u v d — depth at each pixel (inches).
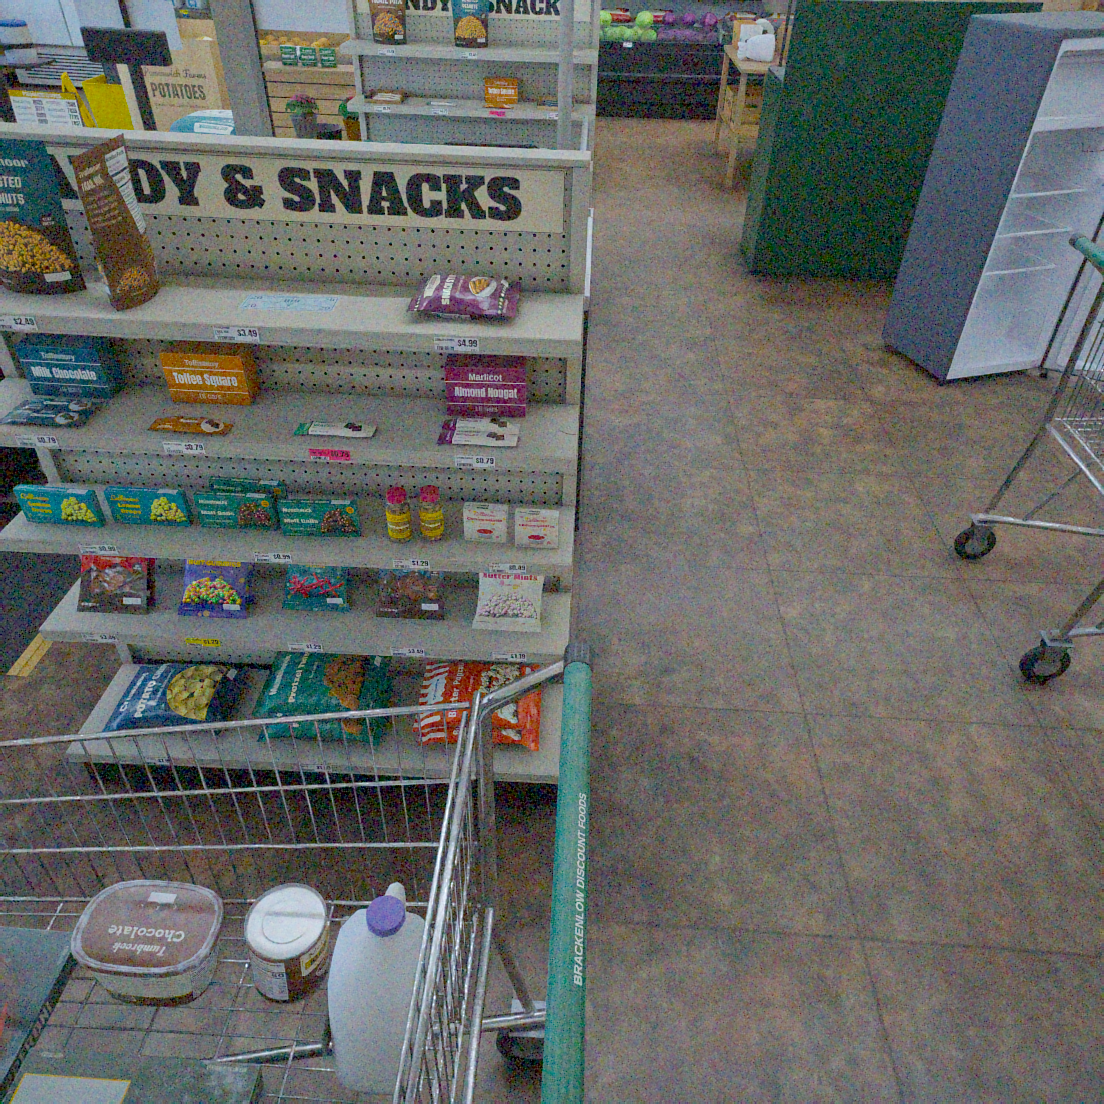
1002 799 81.35
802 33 165.40
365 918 37.57
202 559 66.21
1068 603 104.39
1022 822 79.41
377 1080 40.14
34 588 101.80
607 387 147.57
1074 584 107.34
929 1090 61.56
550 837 76.71
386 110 152.80
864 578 107.28
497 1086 60.90
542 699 82.41
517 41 153.03
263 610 74.06
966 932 70.85
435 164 56.11
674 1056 62.72
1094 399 147.50
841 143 176.53
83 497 65.54
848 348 162.55
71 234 60.15
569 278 59.63
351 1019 36.75
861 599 104.02
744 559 109.79
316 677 76.50
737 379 151.14
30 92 105.59
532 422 62.99
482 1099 60.25
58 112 106.56
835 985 67.08
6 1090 39.60
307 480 71.70
